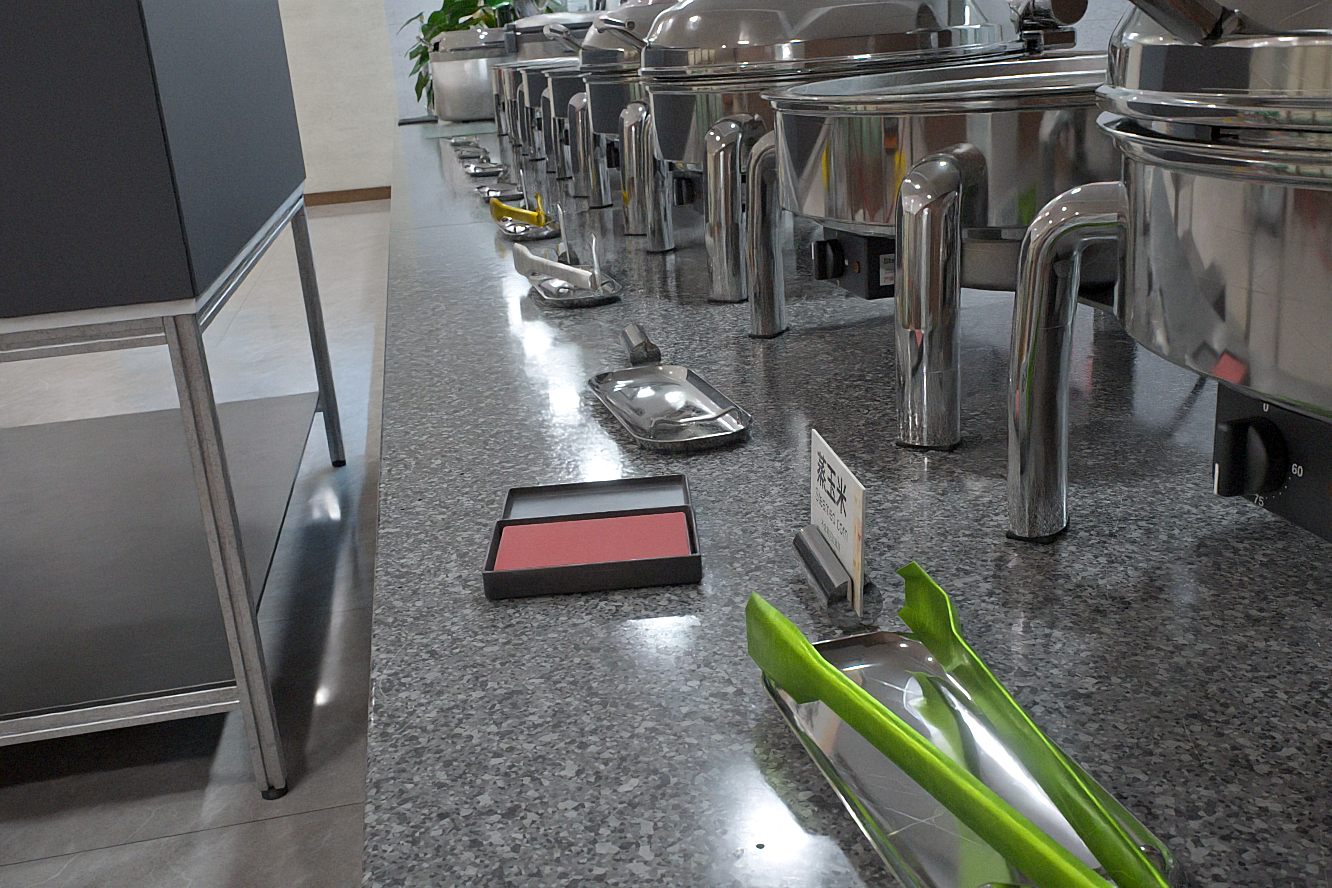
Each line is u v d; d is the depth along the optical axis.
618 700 0.526
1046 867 0.348
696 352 1.087
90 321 1.845
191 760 2.279
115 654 2.183
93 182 1.784
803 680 0.473
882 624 0.574
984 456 0.779
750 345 1.097
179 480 3.088
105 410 4.727
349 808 2.095
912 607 0.537
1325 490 0.454
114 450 3.378
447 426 0.929
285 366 5.194
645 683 0.538
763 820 0.439
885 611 0.586
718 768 0.472
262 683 2.071
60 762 2.307
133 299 1.841
